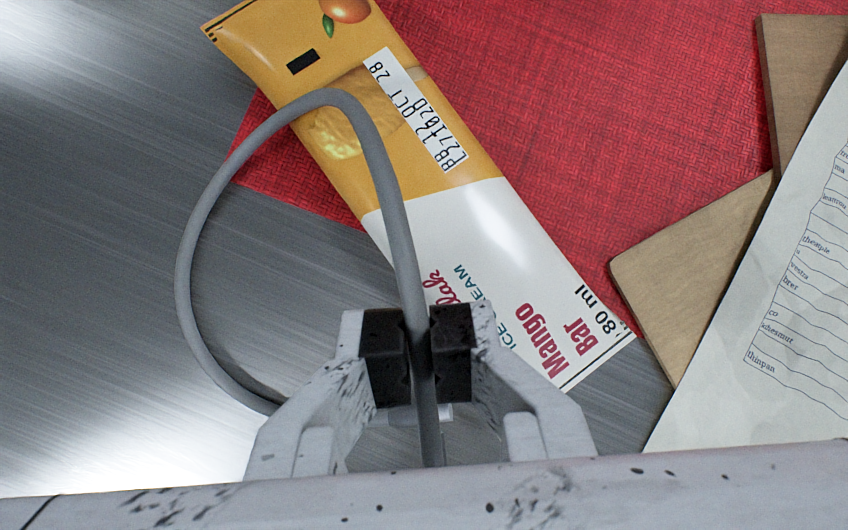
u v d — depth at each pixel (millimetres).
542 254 165
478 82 198
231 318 182
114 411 176
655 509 56
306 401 83
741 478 58
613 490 58
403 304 98
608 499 57
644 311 189
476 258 163
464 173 166
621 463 62
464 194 165
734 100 205
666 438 187
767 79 203
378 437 182
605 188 197
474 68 198
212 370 174
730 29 209
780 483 57
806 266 192
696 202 199
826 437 186
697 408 187
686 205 199
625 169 199
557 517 56
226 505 61
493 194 166
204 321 181
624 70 203
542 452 71
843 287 192
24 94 185
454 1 200
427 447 109
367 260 188
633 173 199
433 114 167
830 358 189
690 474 59
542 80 200
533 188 195
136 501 62
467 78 197
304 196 187
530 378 84
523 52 200
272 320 183
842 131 200
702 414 187
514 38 201
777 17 206
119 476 174
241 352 181
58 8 189
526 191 194
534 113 198
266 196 188
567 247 193
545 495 58
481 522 56
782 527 53
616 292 193
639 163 199
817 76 203
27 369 175
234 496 62
